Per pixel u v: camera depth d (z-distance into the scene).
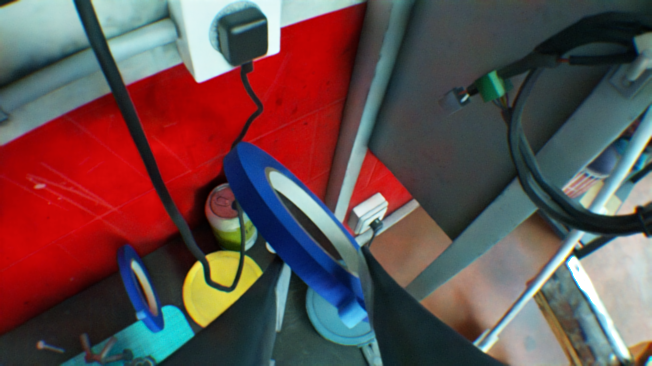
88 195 0.372
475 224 0.446
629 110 0.233
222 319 0.097
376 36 0.436
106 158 0.353
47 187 0.324
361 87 0.514
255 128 0.480
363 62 0.483
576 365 1.075
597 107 0.255
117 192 0.400
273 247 0.145
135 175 0.400
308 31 0.402
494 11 0.328
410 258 1.509
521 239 1.617
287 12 0.362
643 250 1.663
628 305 1.481
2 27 0.198
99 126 0.319
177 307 0.499
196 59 0.284
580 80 0.288
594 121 0.262
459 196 0.503
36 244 0.366
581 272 1.093
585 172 1.377
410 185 0.590
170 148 0.406
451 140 0.466
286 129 0.527
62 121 0.287
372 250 1.510
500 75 0.281
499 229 0.414
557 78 0.307
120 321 0.475
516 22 0.315
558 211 0.294
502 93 0.284
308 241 0.156
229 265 0.463
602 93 0.246
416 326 0.092
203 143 0.436
